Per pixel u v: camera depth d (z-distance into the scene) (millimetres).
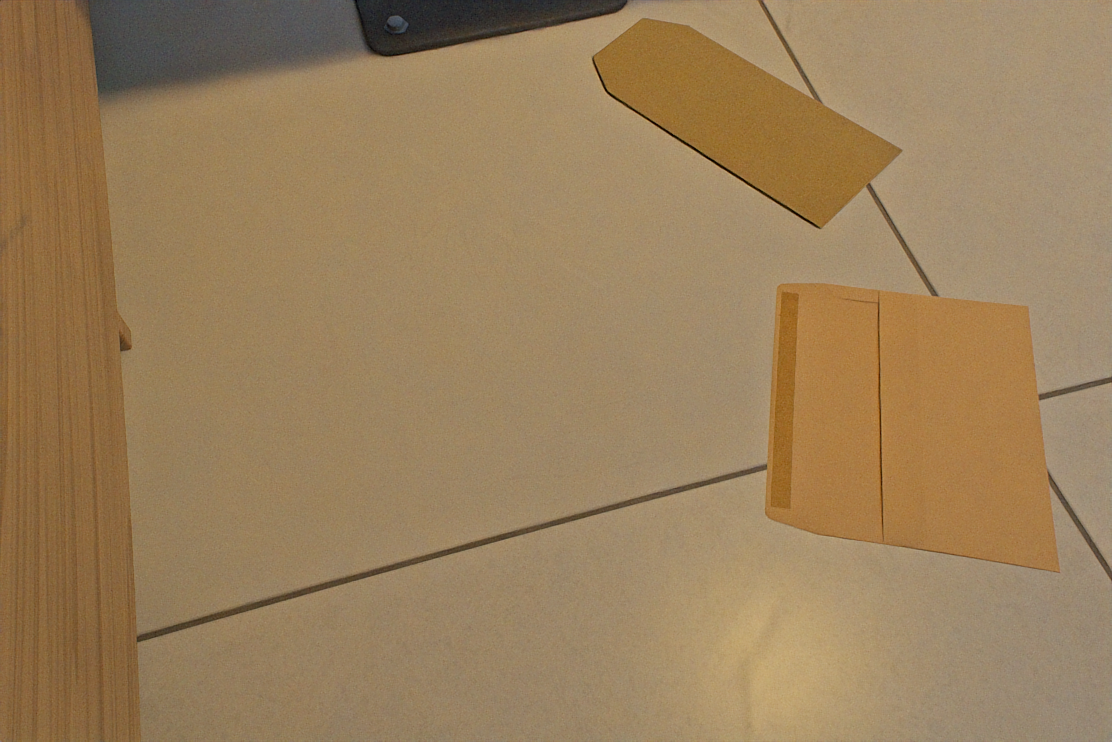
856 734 578
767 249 764
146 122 833
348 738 577
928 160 810
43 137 581
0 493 408
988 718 583
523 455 671
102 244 640
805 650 602
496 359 711
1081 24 890
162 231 773
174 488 659
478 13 894
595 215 782
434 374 705
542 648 602
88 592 474
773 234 771
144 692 592
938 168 805
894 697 589
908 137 823
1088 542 641
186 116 837
